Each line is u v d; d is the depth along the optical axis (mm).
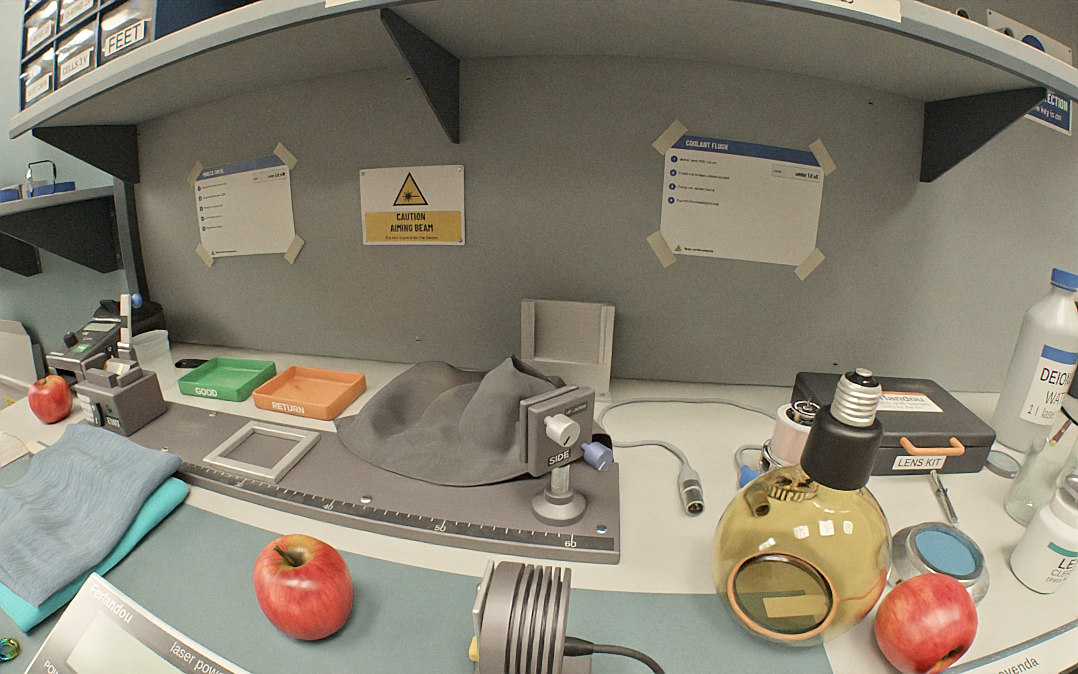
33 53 337
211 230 645
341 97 552
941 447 371
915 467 382
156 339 651
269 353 697
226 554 296
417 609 274
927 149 451
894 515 336
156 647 153
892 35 273
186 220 646
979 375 545
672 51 452
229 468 373
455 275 615
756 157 509
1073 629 127
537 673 168
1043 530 214
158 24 321
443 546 335
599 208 561
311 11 294
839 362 578
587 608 280
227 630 231
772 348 587
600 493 380
